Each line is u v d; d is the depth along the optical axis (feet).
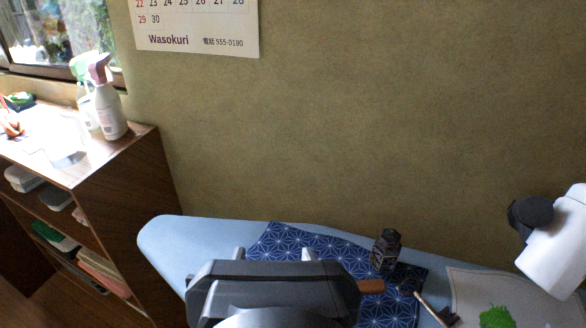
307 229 2.152
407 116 1.726
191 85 2.215
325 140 2.038
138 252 2.647
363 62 1.654
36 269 4.005
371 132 1.875
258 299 0.521
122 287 2.940
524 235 1.099
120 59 2.355
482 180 1.743
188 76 2.179
